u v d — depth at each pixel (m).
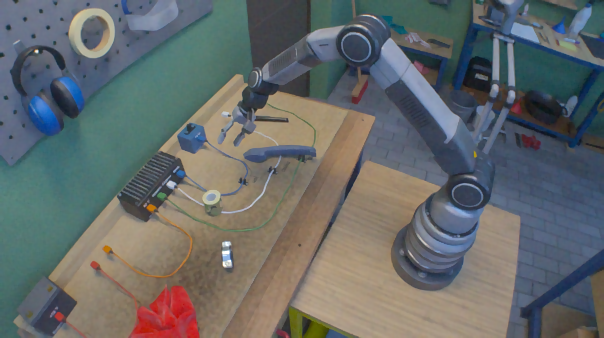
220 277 0.782
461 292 0.820
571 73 2.264
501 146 2.364
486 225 0.961
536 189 2.066
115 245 0.836
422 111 0.569
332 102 2.718
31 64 0.543
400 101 0.580
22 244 0.643
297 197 0.944
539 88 2.512
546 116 2.291
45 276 0.670
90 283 0.756
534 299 1.537
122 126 0.874
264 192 0.958
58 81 0.576
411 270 0.826
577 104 2.343
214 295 0.750
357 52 0.547
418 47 2.503
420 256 0.775
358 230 0.966
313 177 1.009
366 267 0.886
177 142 1.053
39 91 0.582
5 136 0.534
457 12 2.444
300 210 0.928
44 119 0.550
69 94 0.587
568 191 2.042
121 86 0.823
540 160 2.260
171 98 1.034
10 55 0.494
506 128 2.485
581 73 2.216
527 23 1.957
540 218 1.902
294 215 0.917
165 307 0.685
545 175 2.153
